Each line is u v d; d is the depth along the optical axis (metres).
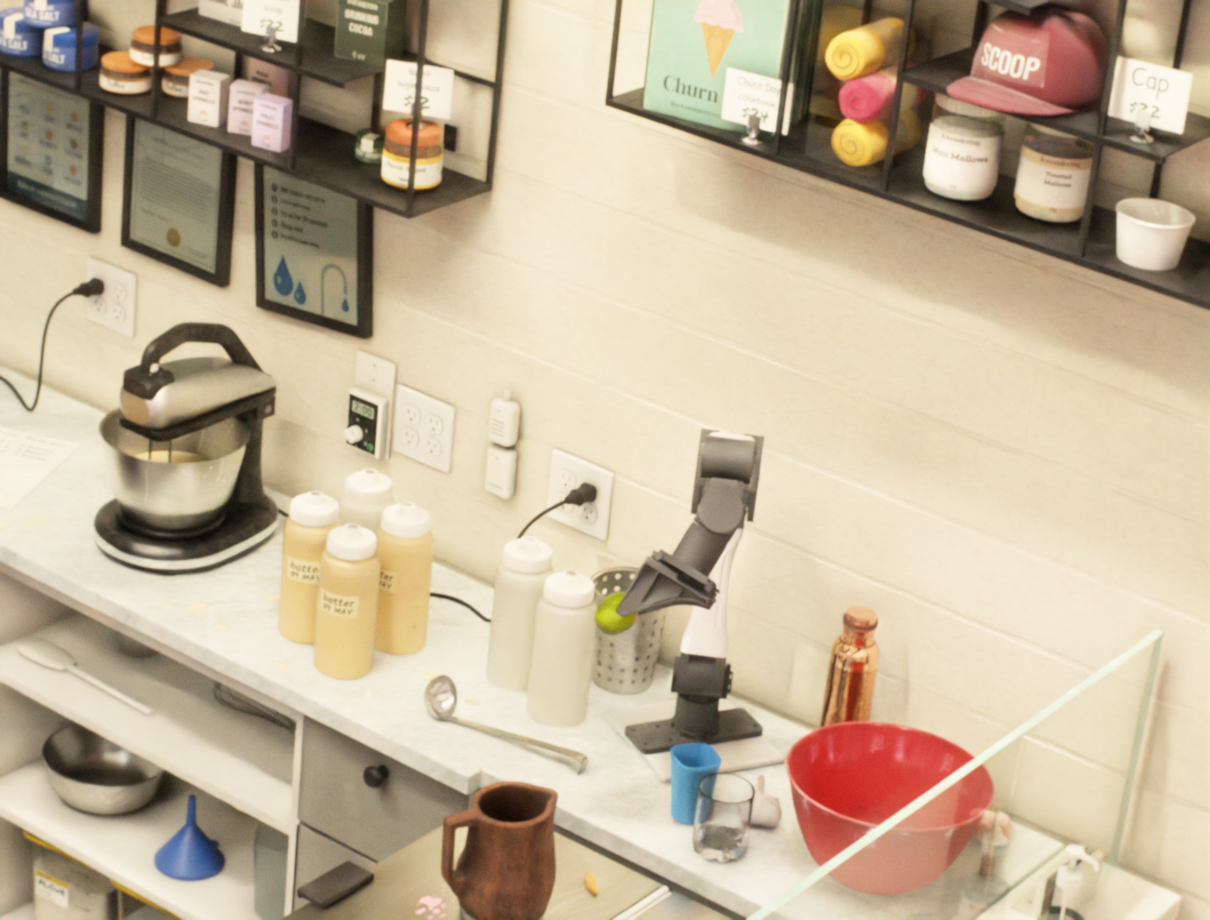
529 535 4.748
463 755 4.335
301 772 4.550
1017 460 4.158
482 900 3.920
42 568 4.729
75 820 5.025
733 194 4.320
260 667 4.505
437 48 4.577
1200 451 3.978
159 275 5.091
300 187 4.810
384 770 4.432
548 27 4.436
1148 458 4.030
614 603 4.018
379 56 4.515
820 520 4.394
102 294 5.181
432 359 4.766
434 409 4.785
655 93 4.115
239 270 4.971
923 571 4.308
